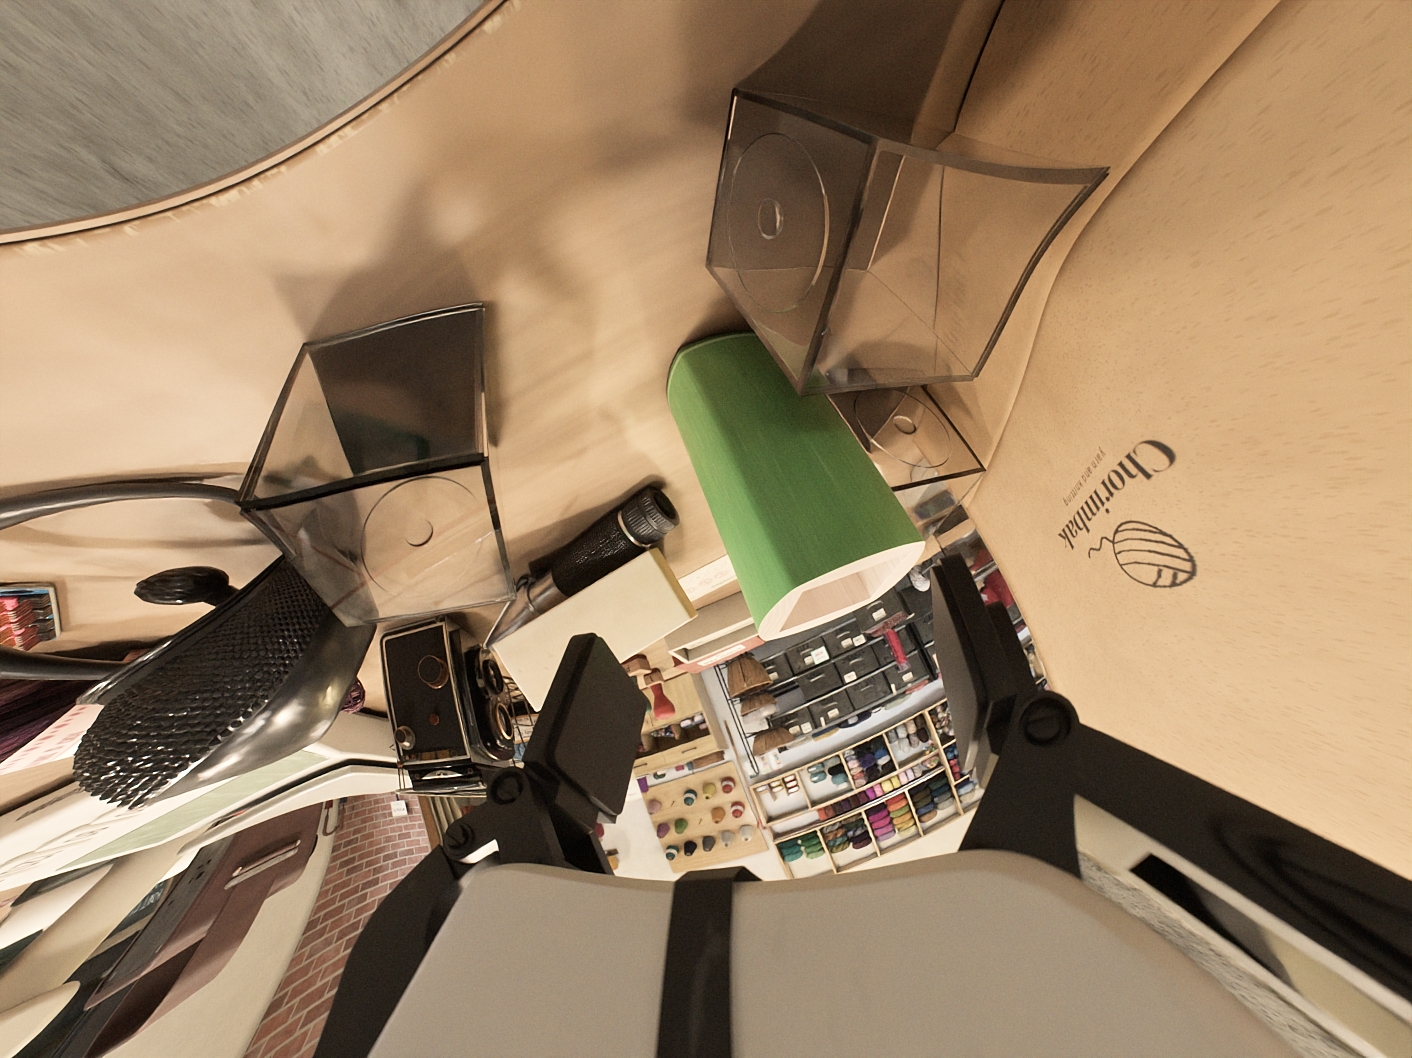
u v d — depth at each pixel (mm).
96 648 205
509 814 74
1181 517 111
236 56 525
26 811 318
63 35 521
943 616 86
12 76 538
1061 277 116
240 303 102
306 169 87
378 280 114
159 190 588
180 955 575
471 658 310
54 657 155
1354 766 114
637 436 233
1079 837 50
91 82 537
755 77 99
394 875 2529
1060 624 202
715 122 109
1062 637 202
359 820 2813
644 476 262
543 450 218
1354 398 84
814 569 137
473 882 55
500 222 119
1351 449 87
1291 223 82
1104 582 153
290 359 118
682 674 4300
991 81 112
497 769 292
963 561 86
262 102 544
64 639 194
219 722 120
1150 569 126
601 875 57
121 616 190
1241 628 112
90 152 568
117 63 529
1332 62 79
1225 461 98
